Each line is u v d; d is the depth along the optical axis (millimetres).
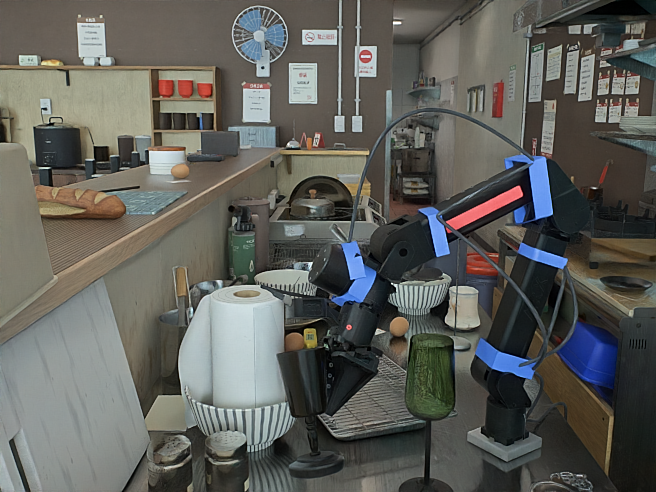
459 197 942
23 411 703
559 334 2531
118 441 918
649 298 1866
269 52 5158
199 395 1039
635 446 1819
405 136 10792
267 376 986
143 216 1228
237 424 955
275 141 5003
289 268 1834
